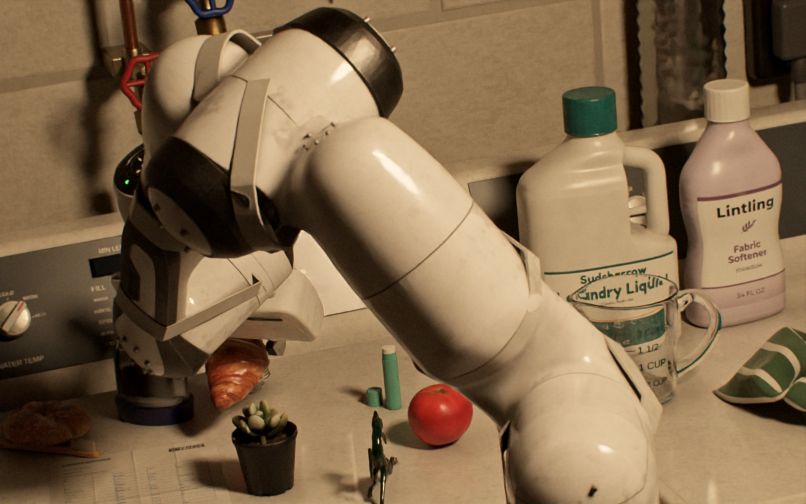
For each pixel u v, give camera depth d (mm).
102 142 2691
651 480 1650
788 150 2740
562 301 1720
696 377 2446
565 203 2450
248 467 2189
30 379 2520
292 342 2598
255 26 2711
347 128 1655
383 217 1637
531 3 2812
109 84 2675
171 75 1787
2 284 2529
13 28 2624
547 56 2837
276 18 2716
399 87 1751
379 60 1729
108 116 2685
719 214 2531
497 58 2817
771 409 2347
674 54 2771
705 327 2579
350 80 1718
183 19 2682
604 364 1732
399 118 2799
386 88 1736
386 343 2562
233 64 1788
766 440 2275
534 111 2851
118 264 2562
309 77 1708
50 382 2524
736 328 2572
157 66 1799
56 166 2682
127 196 2098
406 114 2800
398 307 1661
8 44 2627
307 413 2388
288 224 1710
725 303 2564
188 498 2211
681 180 2545
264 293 2105
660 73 2787
